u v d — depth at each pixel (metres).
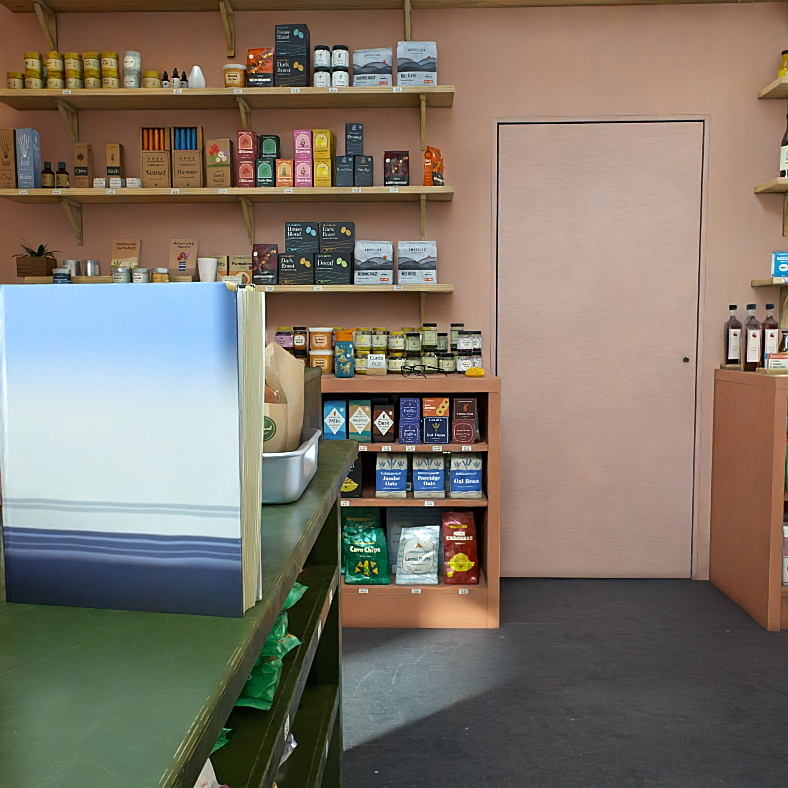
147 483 0.618
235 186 3.468
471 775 2.009
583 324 3.478
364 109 3.427
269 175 3.261
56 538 0.637
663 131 3.403
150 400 0.612
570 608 3.198
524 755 2.102
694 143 3.404
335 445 1.521
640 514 3.539
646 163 3.415
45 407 0.630
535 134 3.418
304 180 3.258
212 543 0.612
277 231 3.479
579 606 3.221
